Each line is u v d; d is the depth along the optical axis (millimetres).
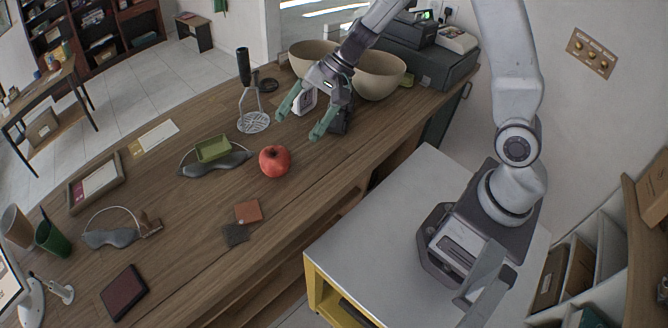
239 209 506
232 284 421
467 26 1073
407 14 890
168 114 709
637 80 538
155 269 402
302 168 601
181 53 3029
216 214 502
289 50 778
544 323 904
